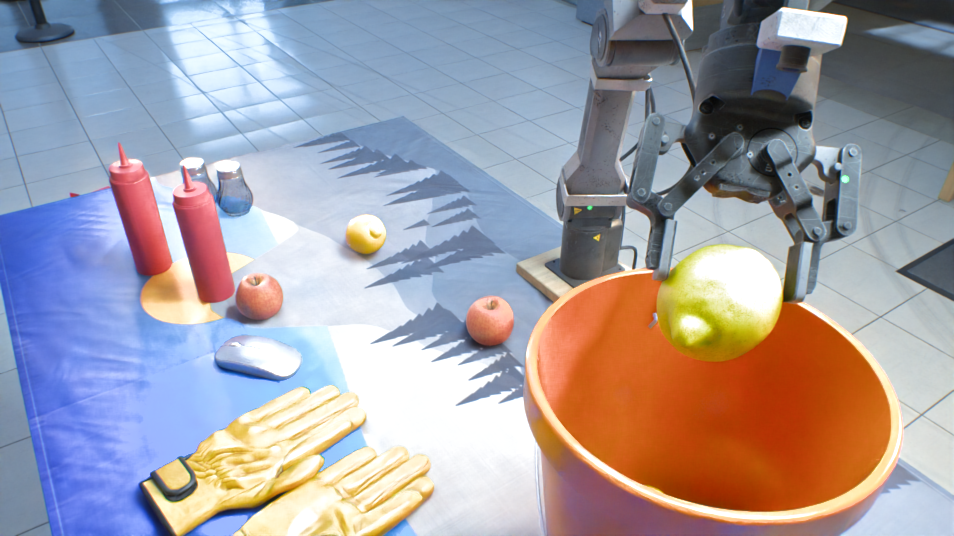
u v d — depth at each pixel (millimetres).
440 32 4605
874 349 2101
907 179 2995
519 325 988
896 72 4089
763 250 2534
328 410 831
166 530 716
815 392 576
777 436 621
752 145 451
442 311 1012
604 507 448
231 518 729
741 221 2697
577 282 1034
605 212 978
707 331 425
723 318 422
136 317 994
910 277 2400
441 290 1052
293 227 1193
